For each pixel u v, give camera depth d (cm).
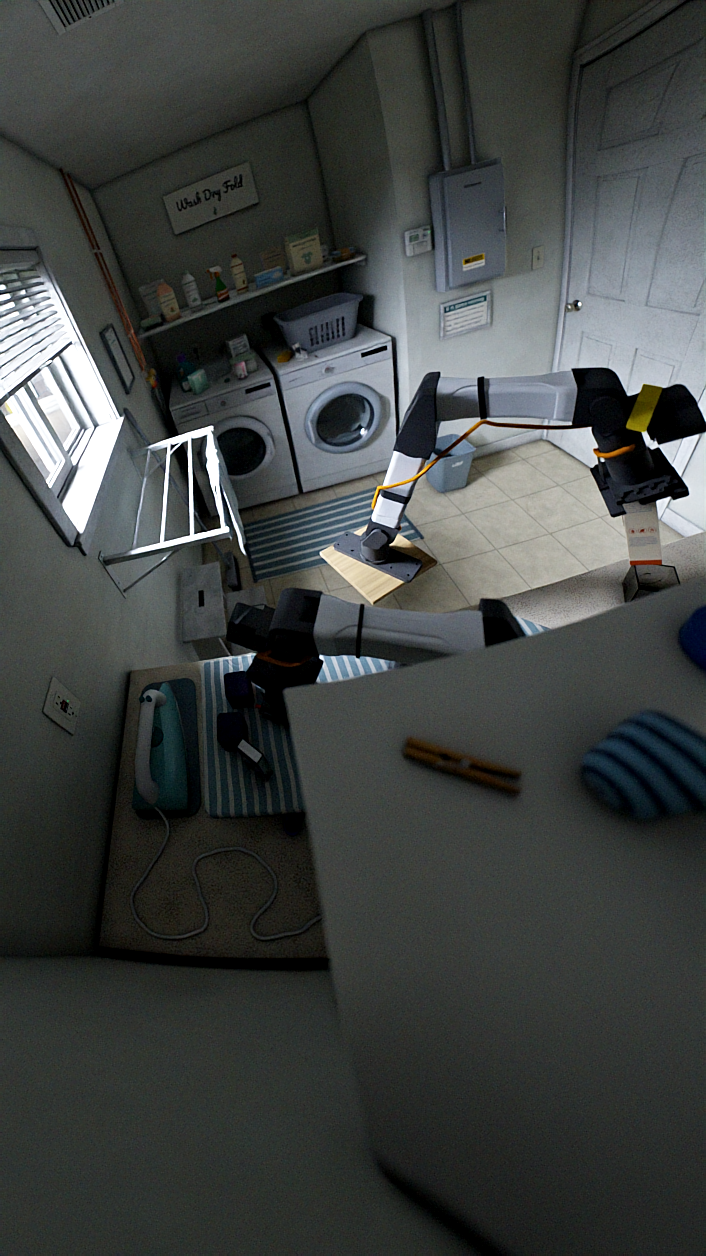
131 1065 13.9
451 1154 10.8
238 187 225.3
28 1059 13.6
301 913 46.0
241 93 156.2
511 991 12.1
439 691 24.5
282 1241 9.2
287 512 252.1
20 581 67.2
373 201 172.6
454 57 119.3
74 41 78.6
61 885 50.0
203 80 129.2
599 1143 10.5
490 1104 11.0
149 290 246.5
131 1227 8.9
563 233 150.6
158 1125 11.1
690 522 123.1
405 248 164.7
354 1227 9.8
